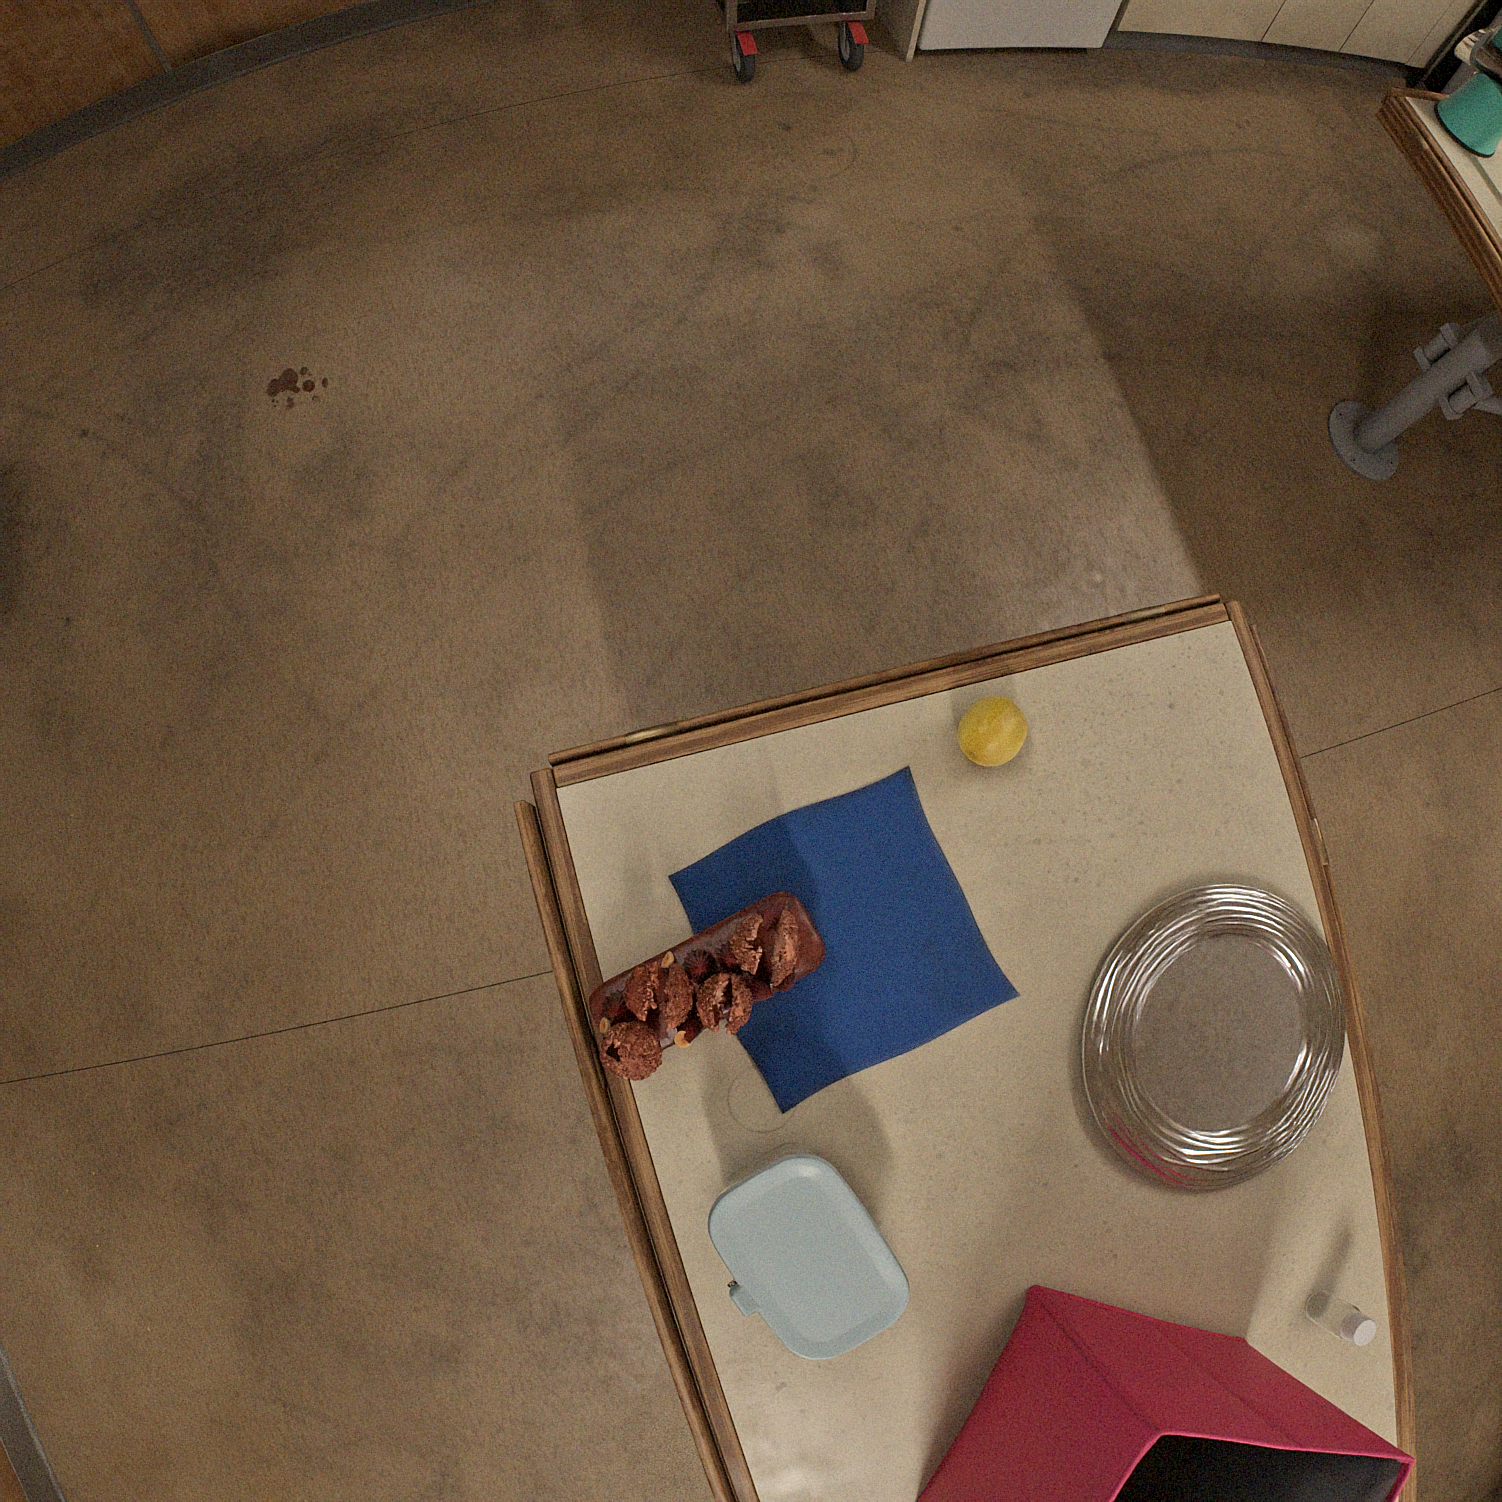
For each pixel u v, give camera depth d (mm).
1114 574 1672
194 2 1586
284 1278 1392
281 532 1632
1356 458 1738
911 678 843
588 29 1898
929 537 1669
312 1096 1456
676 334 1729
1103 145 1882
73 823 1519
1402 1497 698
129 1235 1386
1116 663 853
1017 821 823
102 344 1703
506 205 1781
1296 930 800
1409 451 1766
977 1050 786
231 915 1505
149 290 1730
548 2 1919
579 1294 1415
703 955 728
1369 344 1815
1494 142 1010
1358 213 1901
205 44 1724
